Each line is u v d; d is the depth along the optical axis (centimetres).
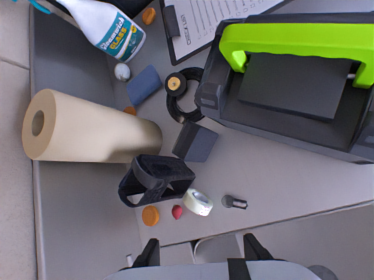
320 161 29.7
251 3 38.4
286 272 8.0
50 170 34.0
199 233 37.7
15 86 36.4
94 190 39.6
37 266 28.9
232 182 35.9
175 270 8.6
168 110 45.0
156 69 49.4
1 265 25.7
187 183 40.2
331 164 28.9
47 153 26.1
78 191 36.7
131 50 51.9
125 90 54.1
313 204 29.3
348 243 44.2
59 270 29.3
